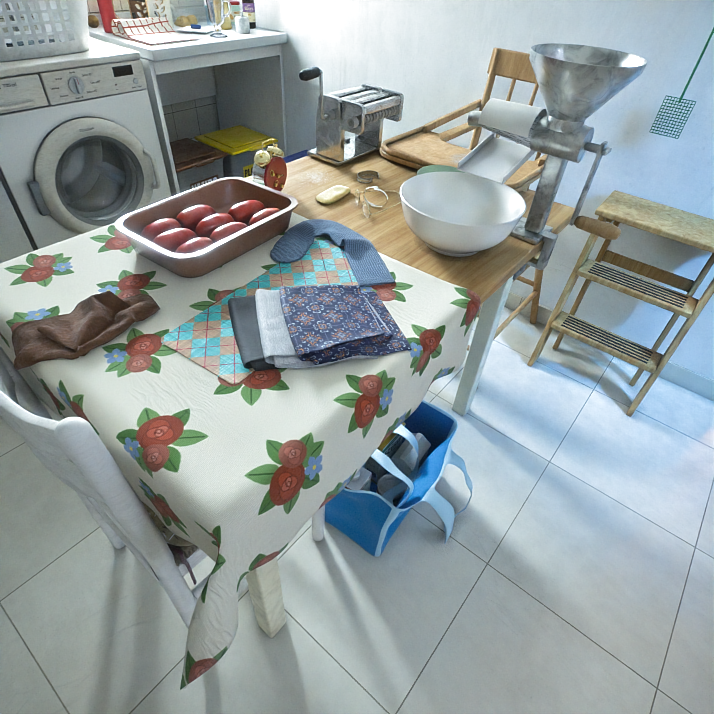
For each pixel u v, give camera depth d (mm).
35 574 1160
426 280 871
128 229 871
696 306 1451
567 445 1545
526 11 1502
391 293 834
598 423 1624
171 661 1040
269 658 1054
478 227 832
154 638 1071
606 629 1136
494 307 1299
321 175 1213
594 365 1846
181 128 2568
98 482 551
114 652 1047
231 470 545
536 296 1910
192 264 803
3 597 1118
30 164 1626
